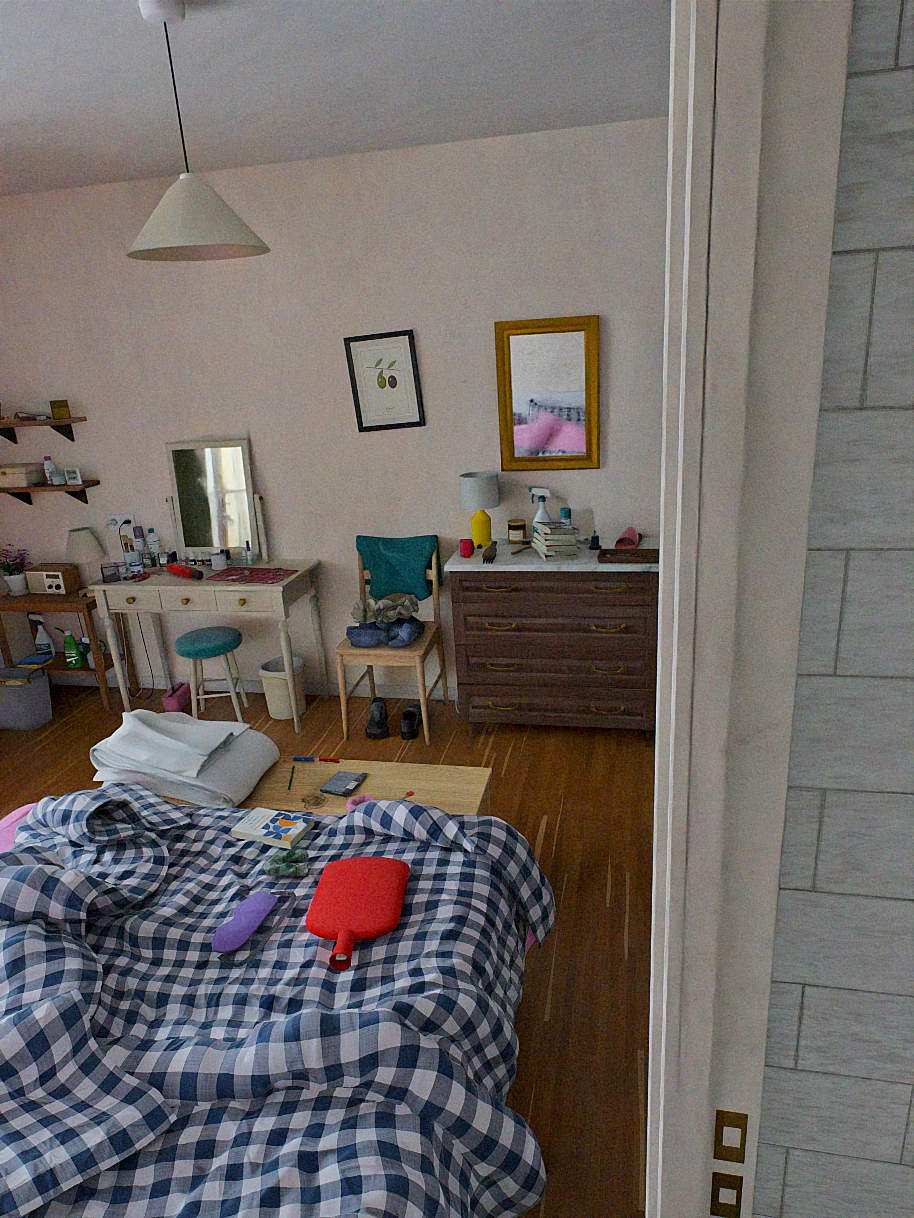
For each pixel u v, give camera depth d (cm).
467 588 337.8
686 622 54.4
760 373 49.9
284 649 367.2
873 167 49.8
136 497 407.5
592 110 288.5
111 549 421.1
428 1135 127.6
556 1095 193.7
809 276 47.6
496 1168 133.2
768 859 61.0
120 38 195.0
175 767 234.6
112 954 166.9
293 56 214.8
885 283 51.7
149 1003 154.0
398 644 353.5
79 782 350.8
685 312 48.1
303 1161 121.8
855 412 54.6
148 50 203.9
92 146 293.1
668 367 51.9
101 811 201.9
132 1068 134.2
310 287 353.6
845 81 45.2
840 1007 70.6
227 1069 131.8
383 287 346.9
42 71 213.8
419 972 156.5
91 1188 120.7
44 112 249.2
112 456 402.7
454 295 341.7
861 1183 76.7
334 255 346.8
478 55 223.4
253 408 378.1
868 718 61.4
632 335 331.8
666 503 54.8
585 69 241.8
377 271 345.2
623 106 285.9
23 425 387.2
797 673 61.6
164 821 205.3
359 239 342.4
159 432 392.7
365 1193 117.2
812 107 44.8
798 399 50.0
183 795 241.2
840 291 52.4
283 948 165.2
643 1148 179.9
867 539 57.2
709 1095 69.9
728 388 48.9
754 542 53.4
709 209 46.0
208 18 186.6
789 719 57.0
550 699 347.3
